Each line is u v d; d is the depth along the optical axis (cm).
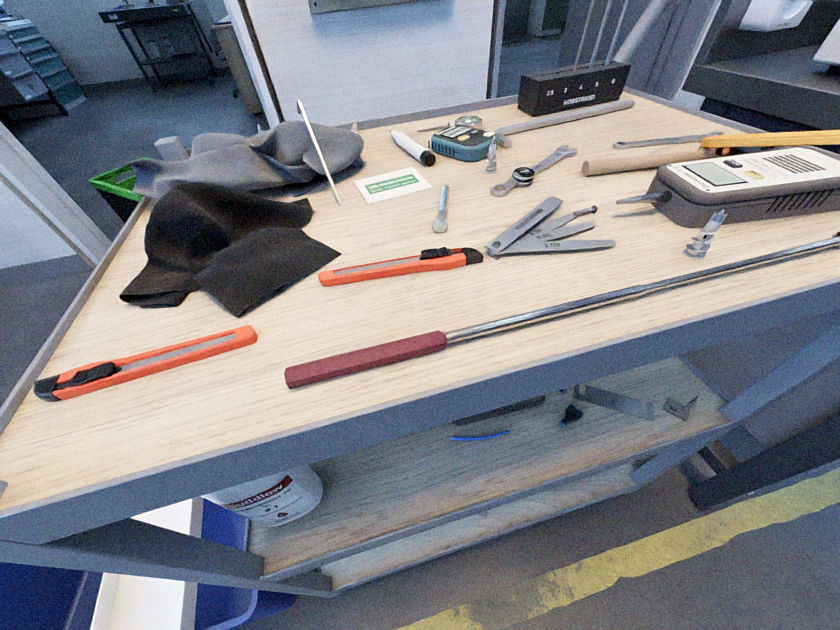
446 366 19.9
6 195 146.2
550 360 18.3
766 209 26.7
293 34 133.1
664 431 47.3
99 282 28.4
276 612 74.1
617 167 34.3
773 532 79.8
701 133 40.2
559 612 72.8
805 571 74.8
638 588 74.6
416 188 35.8
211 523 86.6
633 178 33.9
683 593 73.6
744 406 45.0
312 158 37.1
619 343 18.9
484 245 28.0
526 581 76.7
